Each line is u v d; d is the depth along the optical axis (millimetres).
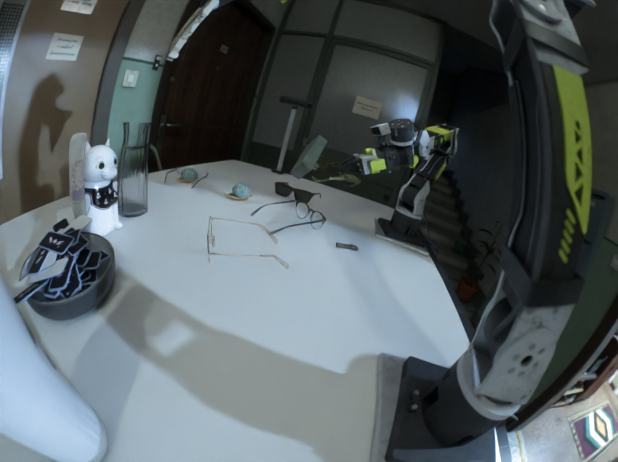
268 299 321
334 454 139
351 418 179
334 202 916
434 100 4421
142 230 374
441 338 318
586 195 57
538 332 88
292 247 483
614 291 340
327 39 1415
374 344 286
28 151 289
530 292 85
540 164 82
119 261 278
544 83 55
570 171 61
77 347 131
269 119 1799
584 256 625
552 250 78
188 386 166
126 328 190
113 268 220
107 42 394
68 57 268
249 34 1241
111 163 280
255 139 1890
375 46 1353
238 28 1101
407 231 738
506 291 133
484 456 100
